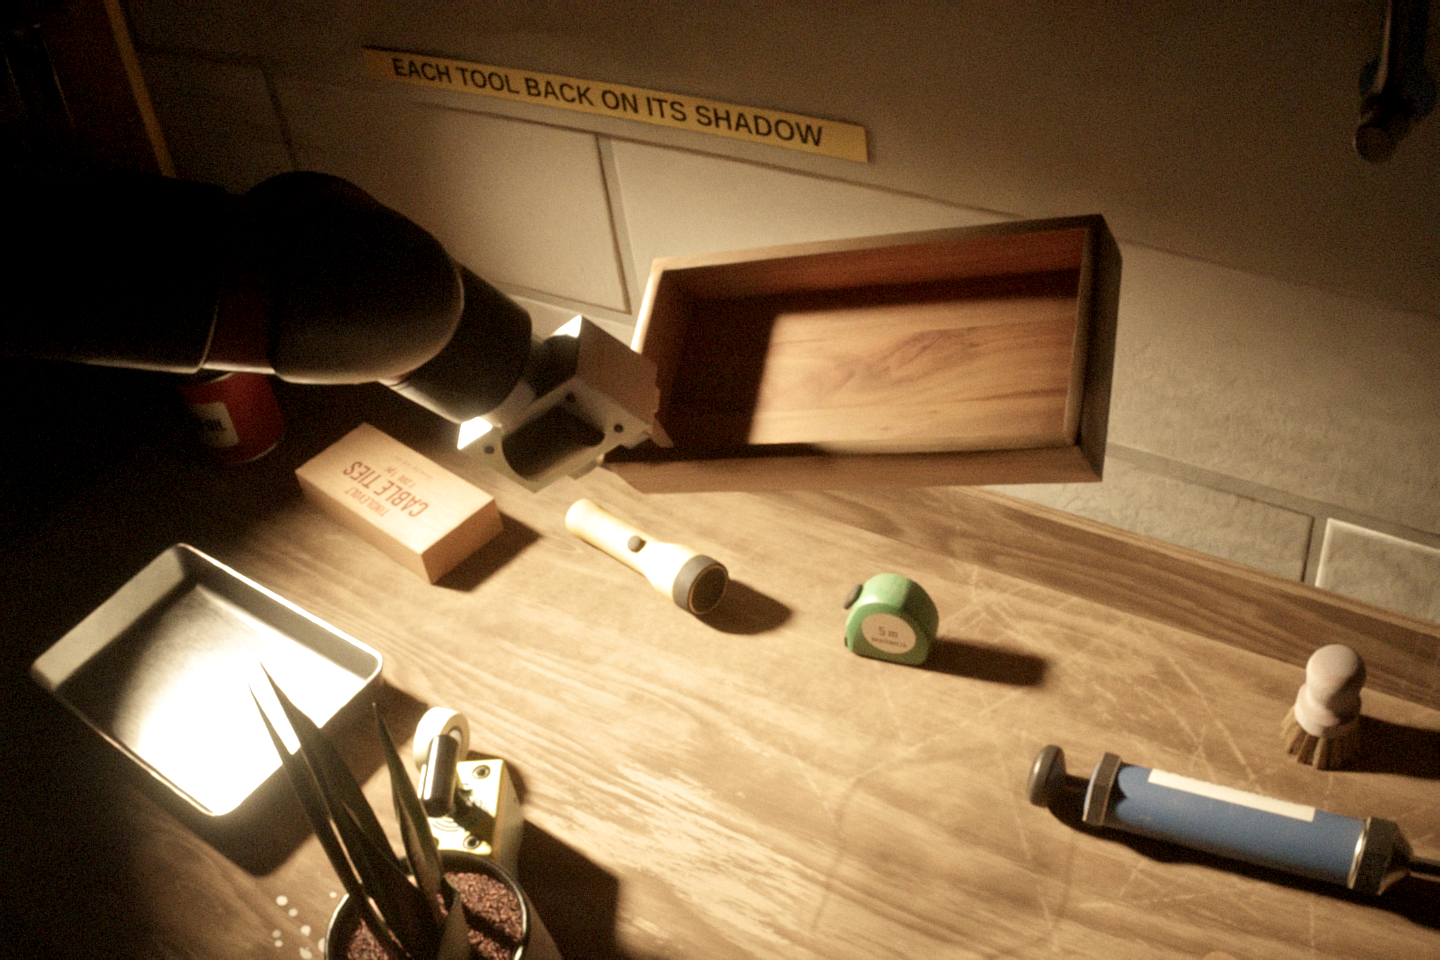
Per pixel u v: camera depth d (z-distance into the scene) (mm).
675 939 1043
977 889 1042
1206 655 1175
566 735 1200
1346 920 972
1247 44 870
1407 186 866
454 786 1028
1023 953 997
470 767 1093
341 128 1413
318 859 1131
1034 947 999
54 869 1145
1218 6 865
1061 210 1025
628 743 1186
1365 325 957
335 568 1386
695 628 1273
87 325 617
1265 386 1033
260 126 1483
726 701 1207
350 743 1219
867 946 1019
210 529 1452
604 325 1386
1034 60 962
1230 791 1017
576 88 1198
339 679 1271
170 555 1377
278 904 1101
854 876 1065
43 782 1220
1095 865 1043
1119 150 969
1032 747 1132
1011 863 1055
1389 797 1043
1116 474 1162
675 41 1116
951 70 1002
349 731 1230
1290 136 892
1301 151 894
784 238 1200
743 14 1066
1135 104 941
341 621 1331
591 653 1265
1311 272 943
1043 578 1250
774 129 1116
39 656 1283
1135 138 957
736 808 1125
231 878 1124
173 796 1194
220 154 1552
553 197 1314
